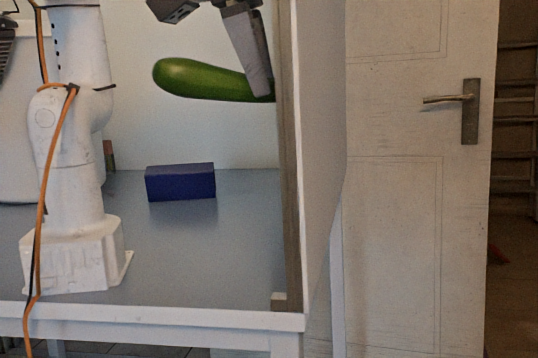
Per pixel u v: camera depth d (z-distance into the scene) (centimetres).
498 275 263.4
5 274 79.3
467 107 140.7
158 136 150.7
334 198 99.2
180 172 113.7
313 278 65.8
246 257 80.0
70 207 72.2
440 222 150.8
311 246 64.2
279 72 55.0
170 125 149.1
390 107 147.3
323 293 168.2
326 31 84.3
